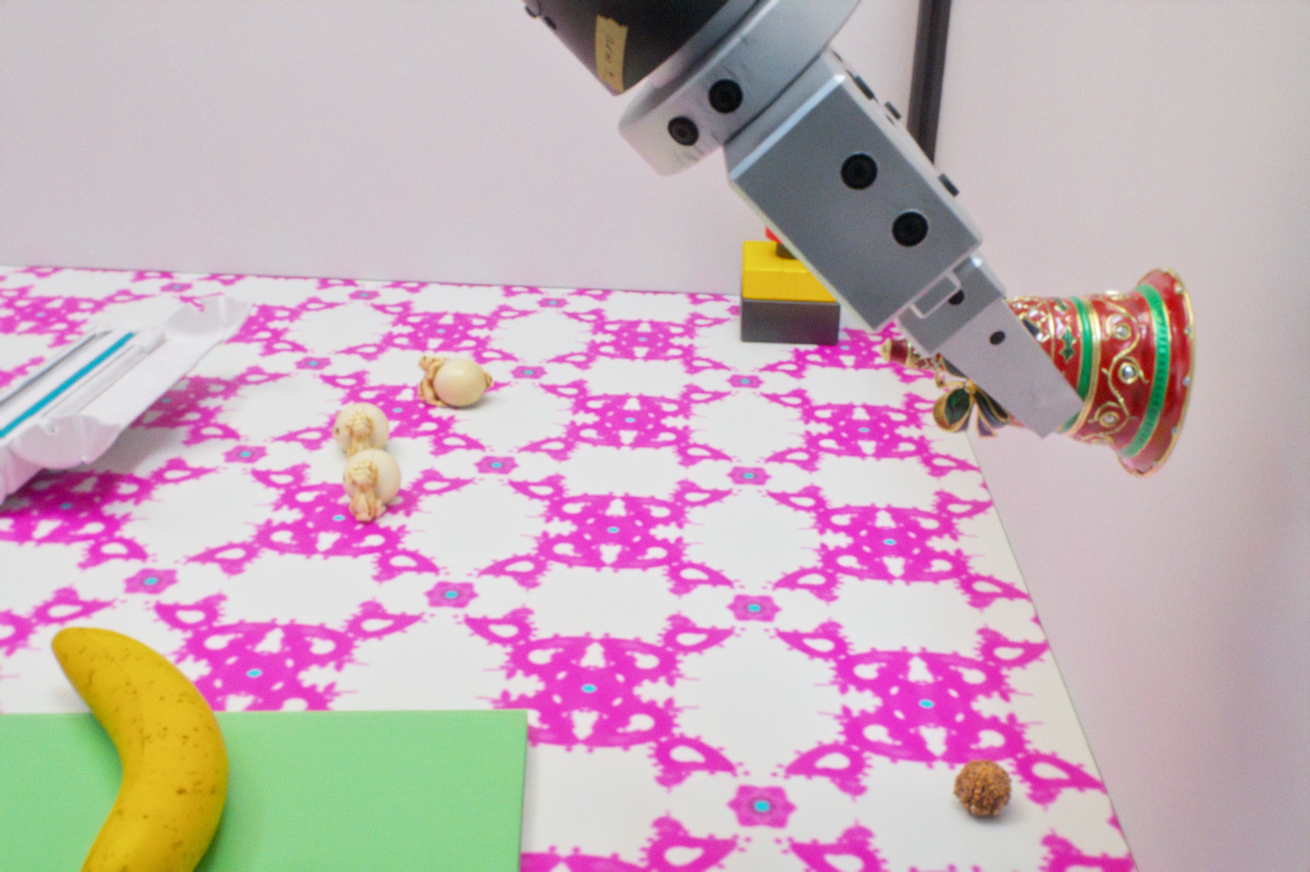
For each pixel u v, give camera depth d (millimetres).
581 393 869
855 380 904
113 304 993
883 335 984
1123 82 543
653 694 575
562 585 654
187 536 685
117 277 1048
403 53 989
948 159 931
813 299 946
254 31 986
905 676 593
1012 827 506
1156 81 503
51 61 999
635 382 889
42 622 610
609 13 305
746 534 706
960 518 729
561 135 1009
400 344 938
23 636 600
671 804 512
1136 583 501
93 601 628
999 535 713
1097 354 352
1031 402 339
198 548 675
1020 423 365
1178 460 463
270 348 923
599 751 539
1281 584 378
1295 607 369
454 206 1034
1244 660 401
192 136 1019
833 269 296
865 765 537
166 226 1048
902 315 314
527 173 1022
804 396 876
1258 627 392
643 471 769
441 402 840
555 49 984
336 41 987
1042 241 662
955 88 916
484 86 996
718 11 311
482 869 464
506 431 813
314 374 884
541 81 994
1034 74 693
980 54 835
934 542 704
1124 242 533
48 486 730
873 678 591
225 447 780
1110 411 355
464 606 634
